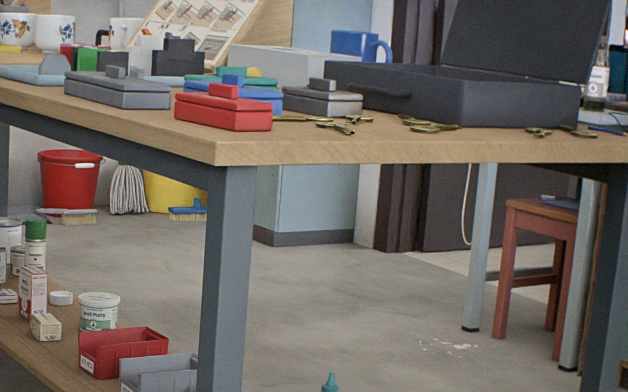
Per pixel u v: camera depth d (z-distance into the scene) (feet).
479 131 4.631
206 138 3.826
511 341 12.116
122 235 16.241
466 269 15.360
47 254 14.870
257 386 10.306
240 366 4.145
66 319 9.575
